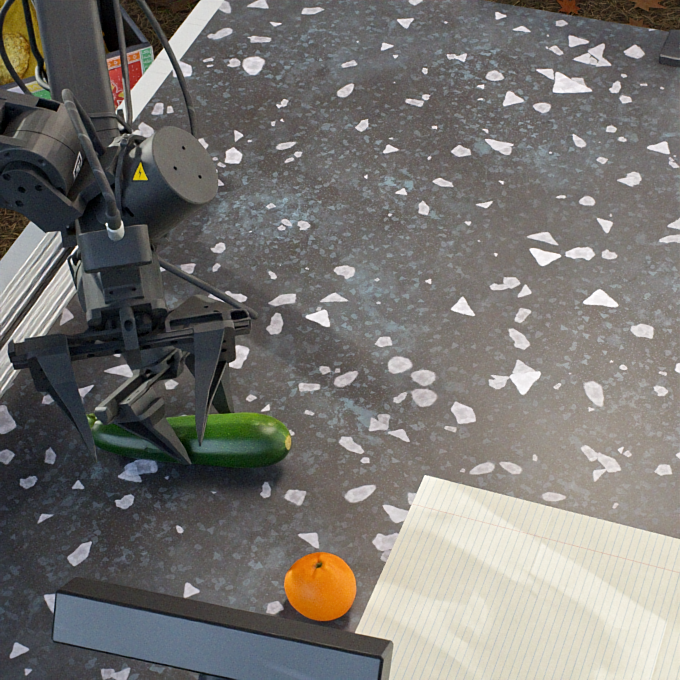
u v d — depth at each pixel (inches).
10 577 58.13
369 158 74.23
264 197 72.53
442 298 67.54
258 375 64.78
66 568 58.33
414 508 59.71
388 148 74.70
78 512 60.14
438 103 76.97
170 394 64.21
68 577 58.05
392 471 61.01
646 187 72.11
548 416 62.70
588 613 56.17
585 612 56.20
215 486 60.79
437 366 64.79
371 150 74.64
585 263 68.75
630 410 62.77
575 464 60.94
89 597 33.37
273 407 63.53
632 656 54.88
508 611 56.34
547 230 70.32
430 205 71.76
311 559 55.69
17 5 129.65
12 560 58.67
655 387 63.58
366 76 78.69
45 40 56.58
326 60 79.73
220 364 48.80
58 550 58.92
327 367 64.96
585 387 63.70
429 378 64.34
